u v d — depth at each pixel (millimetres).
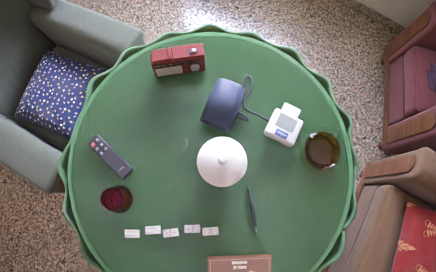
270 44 1004
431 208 1207
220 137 843
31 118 1174
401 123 1414
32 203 1594
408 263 1065
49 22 1142
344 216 888
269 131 882
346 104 1737
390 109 1567
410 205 1145
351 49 1809
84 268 1534
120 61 989
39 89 1176
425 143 1262
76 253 1549
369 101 1744
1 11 1009
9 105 1271
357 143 1693
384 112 1614
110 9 1837
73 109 1171
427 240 1071
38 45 1283
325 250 868
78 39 1144
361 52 1807
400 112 1453
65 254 1545
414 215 1115
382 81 1772
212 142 829
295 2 1867
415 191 1180
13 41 1133
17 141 1035
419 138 1241
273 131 882
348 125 970
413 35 1360
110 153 888
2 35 1066
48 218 1581
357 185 1646
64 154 922
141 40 1175
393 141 1460
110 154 887
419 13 1598
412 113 1339
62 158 921
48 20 1140
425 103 1296
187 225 863
